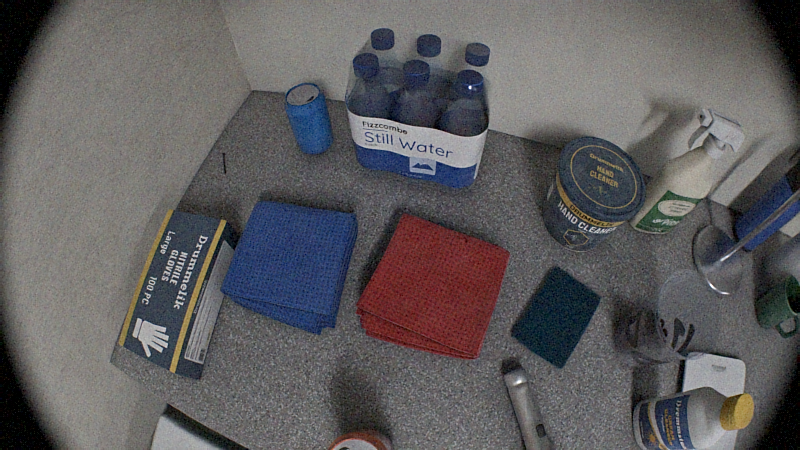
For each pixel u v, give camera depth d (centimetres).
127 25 35.7
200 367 45.2
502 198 58.8
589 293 50.9
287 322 46.9
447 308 45.3
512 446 41.1
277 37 58.9
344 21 53.3
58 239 33.9
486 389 45.1
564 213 48.7
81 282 39.1
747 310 46.9
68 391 35.1
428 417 43.5
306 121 54.9
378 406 44.3
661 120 49.8
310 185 60.5
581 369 45.6
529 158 62.7
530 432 39.2
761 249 52.7
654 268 52.2
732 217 56.6
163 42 44.3
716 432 24.1
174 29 45.4
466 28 49.1
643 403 39.9
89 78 32.9
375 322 44.9
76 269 37.9
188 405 43.1
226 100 66.2
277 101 70.7
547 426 42.1
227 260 51.2
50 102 27.5
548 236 55.5
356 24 53.4
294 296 46.2
